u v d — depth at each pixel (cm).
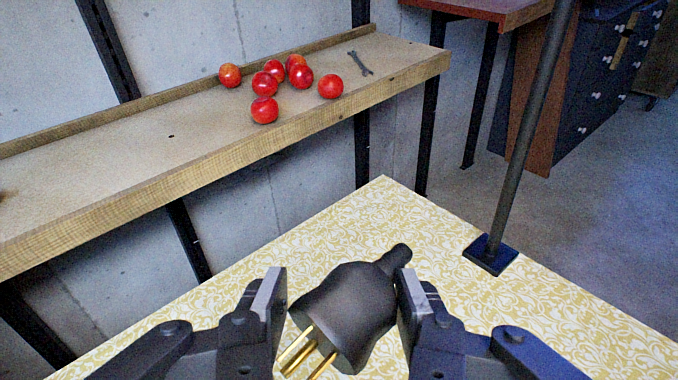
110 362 9.5
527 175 205.7
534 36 173.0
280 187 129.5
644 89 242.9
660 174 200.1
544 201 188.9
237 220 123.3
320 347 15.0
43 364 100.9
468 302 52.8
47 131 72.9
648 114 248.2
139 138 73.6
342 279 14.3
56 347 96.3
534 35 172.8
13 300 84.4
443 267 57.8
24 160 69.5
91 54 77.2
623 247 163.5
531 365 9.5
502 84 200.9
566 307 51.4
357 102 85.5
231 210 119.8
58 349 97.0
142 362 9.5
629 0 174.7
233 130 74.0
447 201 192.9
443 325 11.0
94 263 97.7
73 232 57.1
